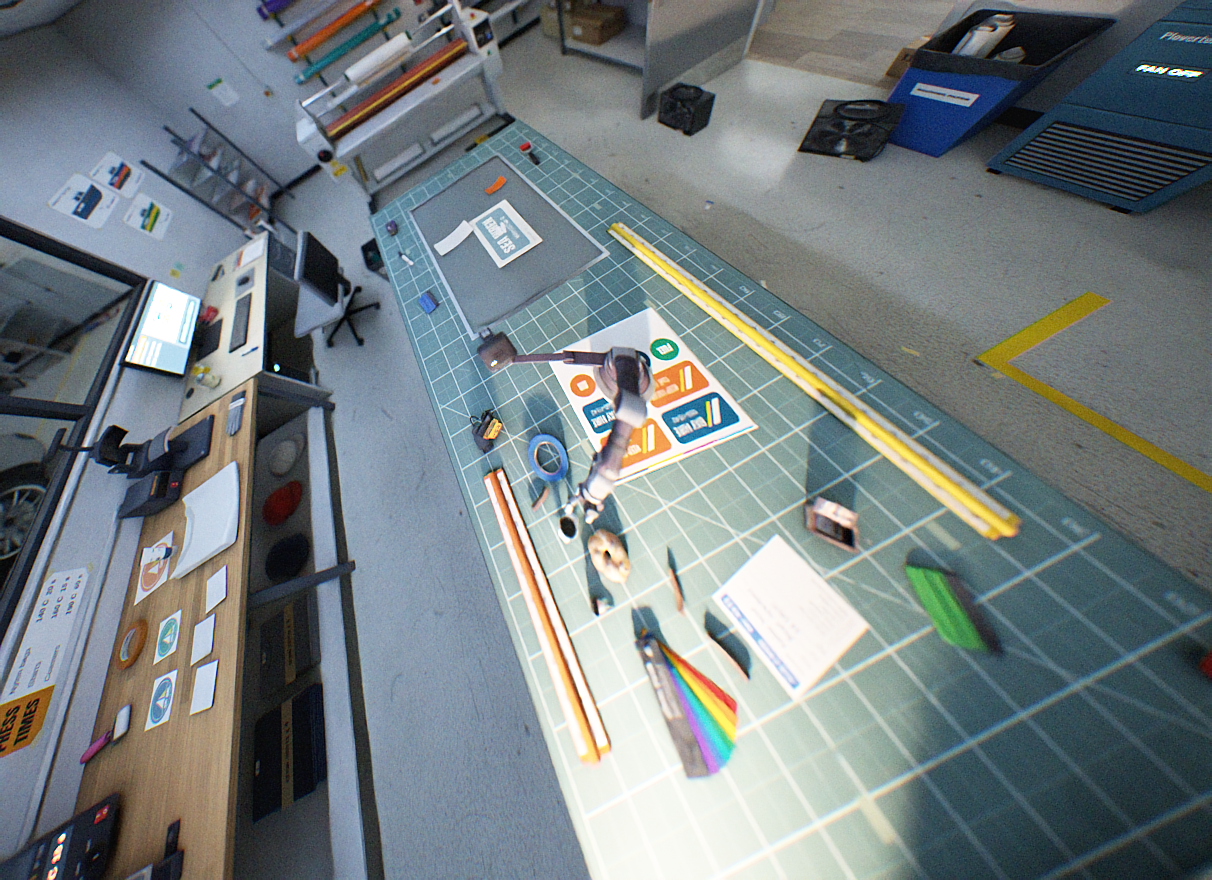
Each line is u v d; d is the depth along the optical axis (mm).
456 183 1943
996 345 1293
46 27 2809
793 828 552
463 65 2842
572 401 1044
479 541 938
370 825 1238
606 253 1289
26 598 1161
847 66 2263
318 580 1517
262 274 2488
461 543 1614
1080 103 1292
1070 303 1278
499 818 1136
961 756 532
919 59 1578
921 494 688
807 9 2715
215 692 1060
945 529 654
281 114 4088
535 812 1115
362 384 2369
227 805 903
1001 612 585
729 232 1947
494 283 1431
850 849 526
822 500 699
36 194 1975
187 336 2135
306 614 1529
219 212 3413
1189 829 450
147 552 1326
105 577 1363
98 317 4902
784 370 878
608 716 687
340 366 2544
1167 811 461
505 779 1176
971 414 1223
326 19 3643
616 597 775
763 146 2174
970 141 1720
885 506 698
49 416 1538
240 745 1011
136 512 1459
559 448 969
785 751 592
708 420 889
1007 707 539
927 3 2294
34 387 4436
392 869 1164
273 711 1371
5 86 2189
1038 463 1110
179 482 1574
